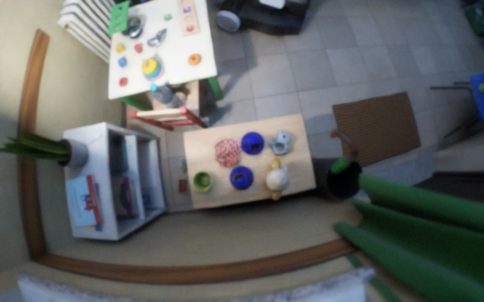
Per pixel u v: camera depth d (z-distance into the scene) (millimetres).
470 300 94
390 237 405
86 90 953
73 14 687
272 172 748
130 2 1343
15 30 455
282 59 1488
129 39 983
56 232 548
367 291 263
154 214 1007
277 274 410
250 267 448
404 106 1417
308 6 1265
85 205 638
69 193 645
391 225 400
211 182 862
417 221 308
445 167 1192
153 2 1043
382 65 1502
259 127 1006
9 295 174
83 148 671
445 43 1607
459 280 134
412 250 311
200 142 985
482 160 834
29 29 531
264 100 1413
